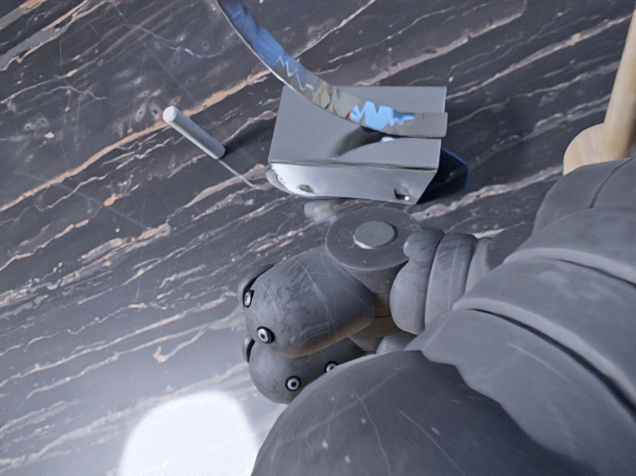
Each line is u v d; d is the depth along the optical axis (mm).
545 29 159
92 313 201
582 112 145
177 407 169
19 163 260
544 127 148
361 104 133
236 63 216
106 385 186
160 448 167
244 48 217
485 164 152
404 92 139
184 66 230
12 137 271
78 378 193
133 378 181
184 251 192
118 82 248
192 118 216
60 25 290
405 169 132
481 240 86
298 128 143
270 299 84
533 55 158
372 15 192
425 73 173
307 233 171
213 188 197
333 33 197
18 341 214
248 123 201
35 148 258
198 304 180
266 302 84
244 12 105
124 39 258
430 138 133
